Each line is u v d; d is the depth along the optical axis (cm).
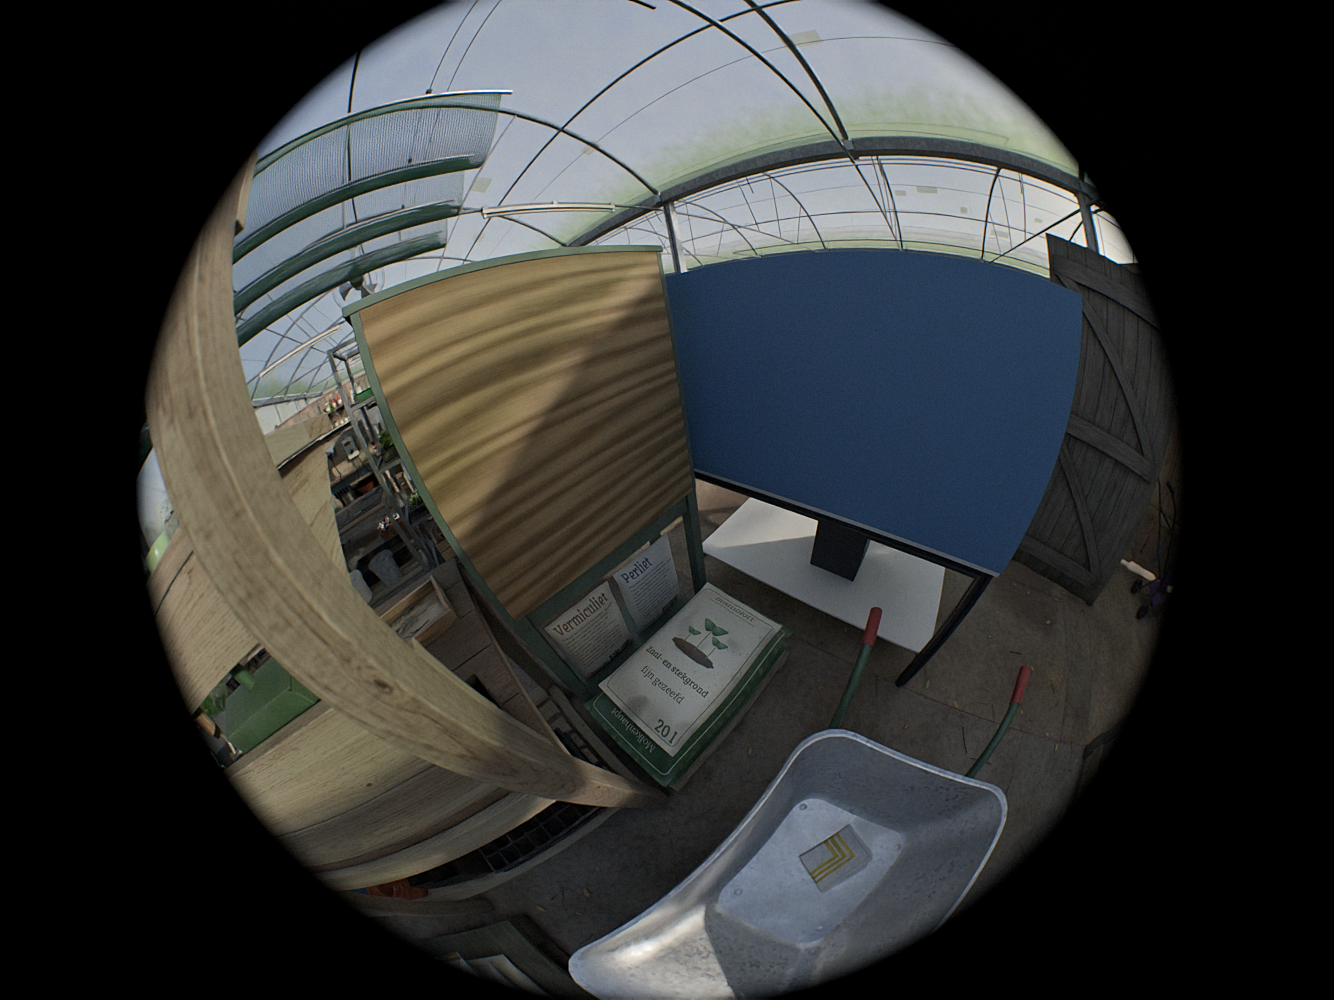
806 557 136.2
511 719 28.0
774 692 105.2
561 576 74.1
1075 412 53.2
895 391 55.0
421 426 43.2
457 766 15.9
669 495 96.0
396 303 33.3
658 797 62.3
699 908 23.9
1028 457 34.5
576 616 96.5
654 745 71.9
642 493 87.2
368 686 10.7
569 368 61.1
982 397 39.7
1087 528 53.1
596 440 71.4
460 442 49.2
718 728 78.0
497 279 44.4
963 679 75.6
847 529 82.8
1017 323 26.8
